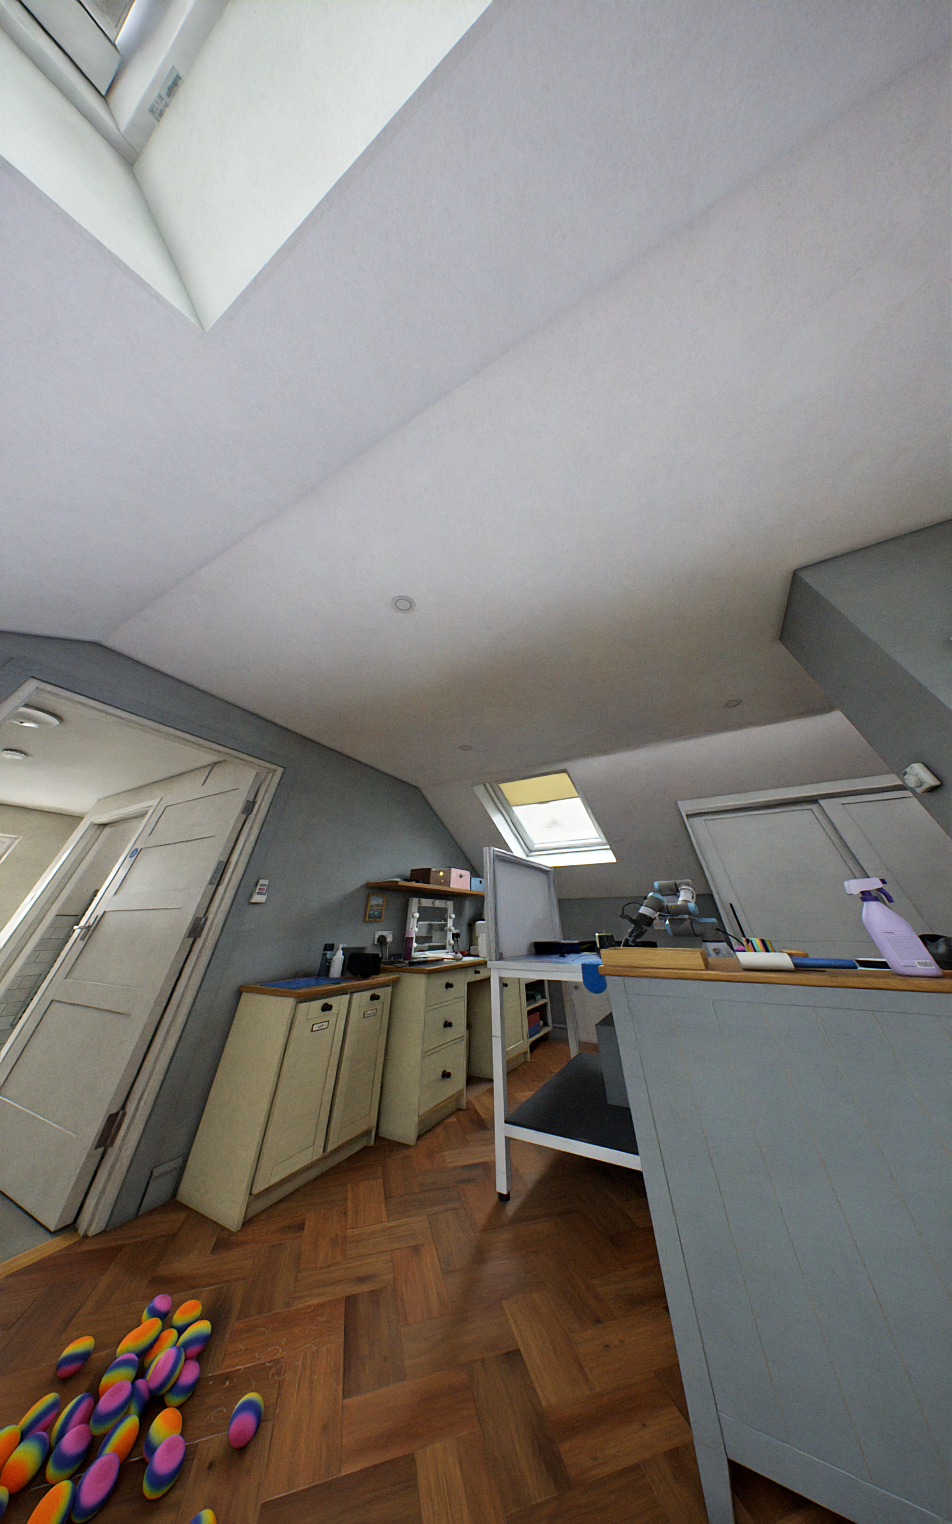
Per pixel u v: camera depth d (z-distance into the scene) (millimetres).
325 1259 969
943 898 1751
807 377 791
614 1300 860
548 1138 1200
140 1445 623
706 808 2433
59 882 2862
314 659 1624
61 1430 620
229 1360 745
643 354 758
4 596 1124
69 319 559
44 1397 652
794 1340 585
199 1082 1344
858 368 779
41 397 648
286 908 1830
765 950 993
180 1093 1293
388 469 948
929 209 606
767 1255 636
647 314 709
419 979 1827
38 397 647
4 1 459
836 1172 650
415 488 989
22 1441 615
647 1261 959
